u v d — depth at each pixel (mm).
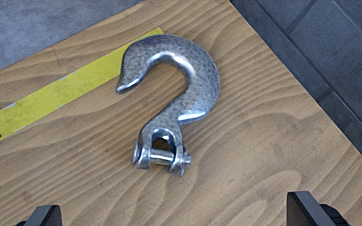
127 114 351
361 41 1126
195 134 360
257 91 392
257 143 371
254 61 405
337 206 367
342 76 1227
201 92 355
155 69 374
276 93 397
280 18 1295
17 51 1291
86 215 312
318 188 369
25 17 1342
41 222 141
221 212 339
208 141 360
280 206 354
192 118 349
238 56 402
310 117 396
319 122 397
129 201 324
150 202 328
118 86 344
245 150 366
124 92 348
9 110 327
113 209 319
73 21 1380
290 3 1239
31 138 324
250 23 1401
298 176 369
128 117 350
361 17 1092
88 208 315
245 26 419
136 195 327
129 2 1464
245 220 341
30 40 1316
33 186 311
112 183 326
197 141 358
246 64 401
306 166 375
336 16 1145
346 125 1306
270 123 383
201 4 415
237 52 404
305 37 1258
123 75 349
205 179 346
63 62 355
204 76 363
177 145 328
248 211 345
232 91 386
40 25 1345
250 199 350
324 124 397
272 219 348
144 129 330
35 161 318
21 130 324
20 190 307
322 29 1199
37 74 345
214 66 379
